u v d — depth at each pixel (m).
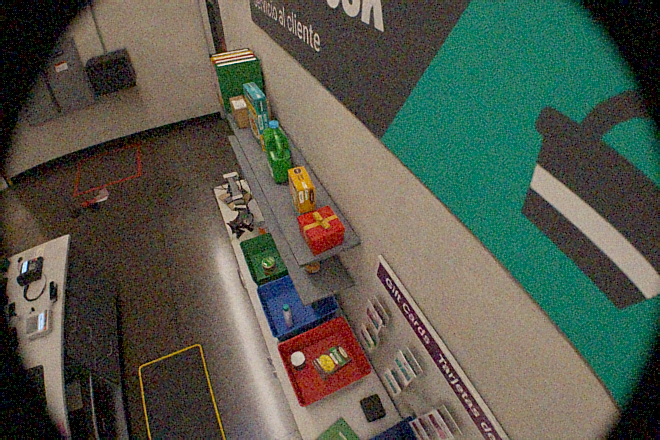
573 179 0.382
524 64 0.387
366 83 0.776
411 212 0.801
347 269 1.492
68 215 3.489
